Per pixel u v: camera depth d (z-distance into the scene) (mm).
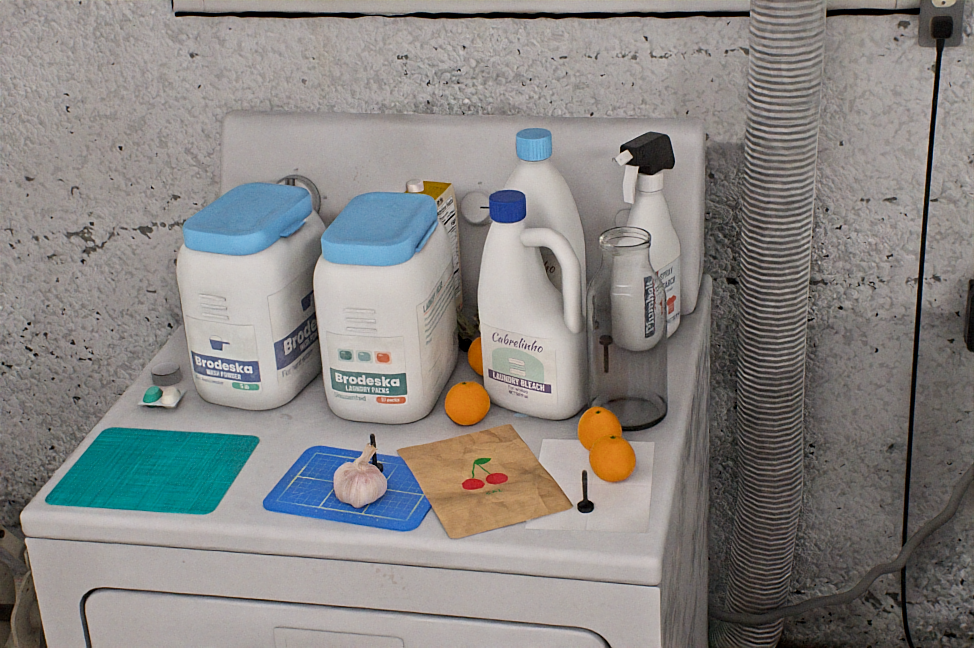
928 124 2355
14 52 2595
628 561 1533
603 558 1539
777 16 2118
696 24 2351
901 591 2645
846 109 2368
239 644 1692
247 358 1797
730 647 2659
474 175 2064
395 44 2461
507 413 1800
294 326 1822
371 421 1792
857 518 2671
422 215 1771
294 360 1833
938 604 2716
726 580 2781
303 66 2507
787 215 2247
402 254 1708
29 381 2880
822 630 2780
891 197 2415
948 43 2237
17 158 2686
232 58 2525
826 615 2765
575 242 1830
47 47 2582
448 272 1822
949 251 2428
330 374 1778
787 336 2343
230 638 1691
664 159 1863
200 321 1798
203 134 2595
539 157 1794
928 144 2292
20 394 2900
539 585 1574
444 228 1822
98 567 1688
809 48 2139
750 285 2323
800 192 2235
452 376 1889
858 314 2501
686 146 2003
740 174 2445
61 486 1710
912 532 2664
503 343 1759
